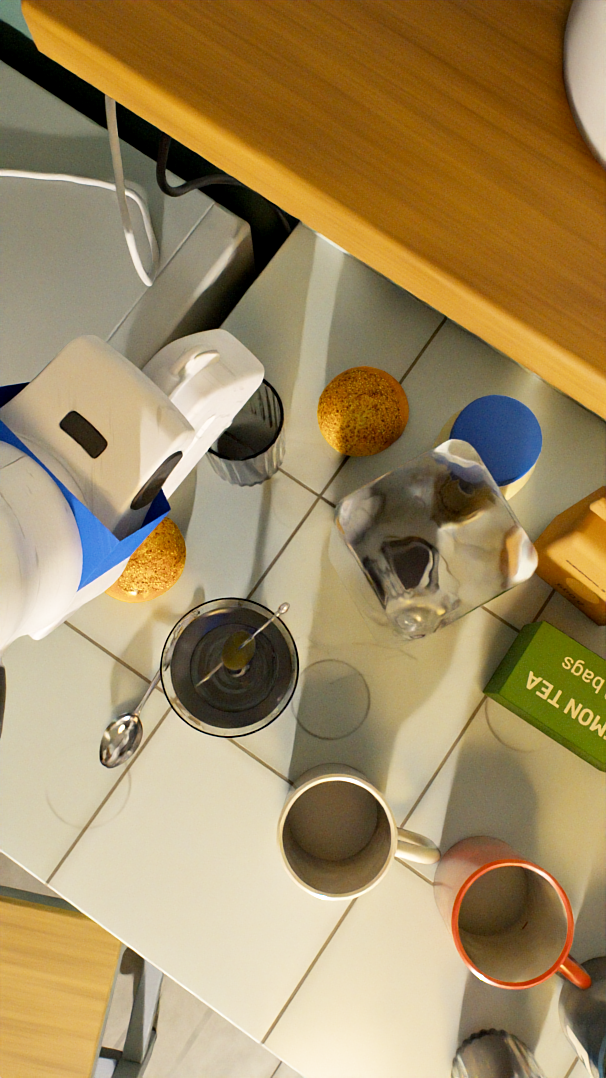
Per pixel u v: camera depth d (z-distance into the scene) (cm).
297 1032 60.4
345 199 22.0
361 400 64.2
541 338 21.6
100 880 61.8
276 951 61.3
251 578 65.6
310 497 66.7
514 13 22.9
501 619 65.4
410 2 22.9
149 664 64.4
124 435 33.9
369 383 64.6
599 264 21.8
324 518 66.4
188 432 34.5
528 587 65.9
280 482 66.8
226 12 22.8
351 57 22.6
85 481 34.1
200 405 38.7
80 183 70.6
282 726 63.8
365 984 61.0
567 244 21.9
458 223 21.9
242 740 63.6
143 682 64.2
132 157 71.1
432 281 22.1
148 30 22.7
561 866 62.6
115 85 23.4
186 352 37.1
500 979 52.6
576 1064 60.4
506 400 55.7
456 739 63.9
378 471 67.1
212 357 38.8
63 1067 75.3
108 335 68.6
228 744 63.5
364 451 65.4
